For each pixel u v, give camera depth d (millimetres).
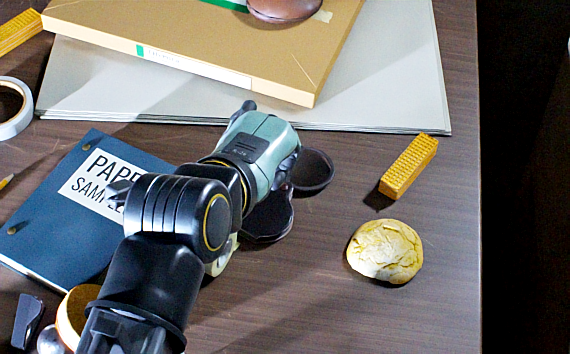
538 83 1722
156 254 677
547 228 1244
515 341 1337
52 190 990
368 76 1152
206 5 1186
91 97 1106
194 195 695
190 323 921
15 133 1069
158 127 1089
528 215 1370
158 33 1147
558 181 1217
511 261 1445
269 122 863
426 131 1101
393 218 1019
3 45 1148
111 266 686
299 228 1004
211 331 916
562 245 1154
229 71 1114
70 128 1082
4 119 1086
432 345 918
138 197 709
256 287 953
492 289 1565
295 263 974
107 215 972
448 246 998
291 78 1105
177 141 1077
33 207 974
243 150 824
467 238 1006
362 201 1033
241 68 1112
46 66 1148
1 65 1146
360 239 981
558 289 1143
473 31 1232
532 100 1760
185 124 1095
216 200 709
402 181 1023
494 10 1600
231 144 831
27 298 874
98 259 936
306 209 1022
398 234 985
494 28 1632
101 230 959
